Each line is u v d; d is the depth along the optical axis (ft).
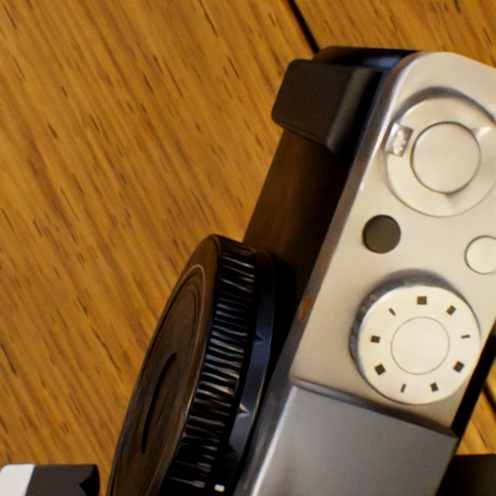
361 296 0.480
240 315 0.524
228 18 1.278
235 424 0.502
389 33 1.280
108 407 1.314
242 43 1.280
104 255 1.300
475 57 1.281
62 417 1.315
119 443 0.657
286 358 0.492
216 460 0.501
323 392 0.476
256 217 0.659
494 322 0.504
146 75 1.284
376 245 0.474
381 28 1.279
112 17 1.279
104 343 1.308
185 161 1.291
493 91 0.469
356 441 0.477
